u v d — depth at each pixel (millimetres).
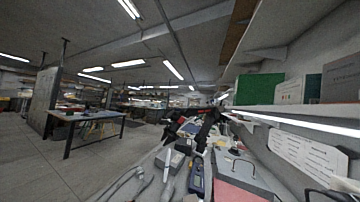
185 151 465
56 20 1175
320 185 236
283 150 351
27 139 1369
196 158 452
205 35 1027
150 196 252
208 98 5250
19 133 1538
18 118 2352
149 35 1155
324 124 92
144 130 2262
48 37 1550
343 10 238
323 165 232
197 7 874
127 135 1853
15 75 3050
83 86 4730
